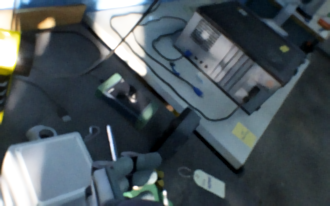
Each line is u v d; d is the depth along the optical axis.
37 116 0.617
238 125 0.925
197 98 0.918
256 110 1.006
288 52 1.107
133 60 0.898
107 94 0.717
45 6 0.813
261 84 0.957
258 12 2.457
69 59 0.785
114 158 0.620
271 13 2.404
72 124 0.646
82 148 0.428
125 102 0.725
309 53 1.680
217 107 0.938
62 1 0.847
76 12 0.887
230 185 0.755
